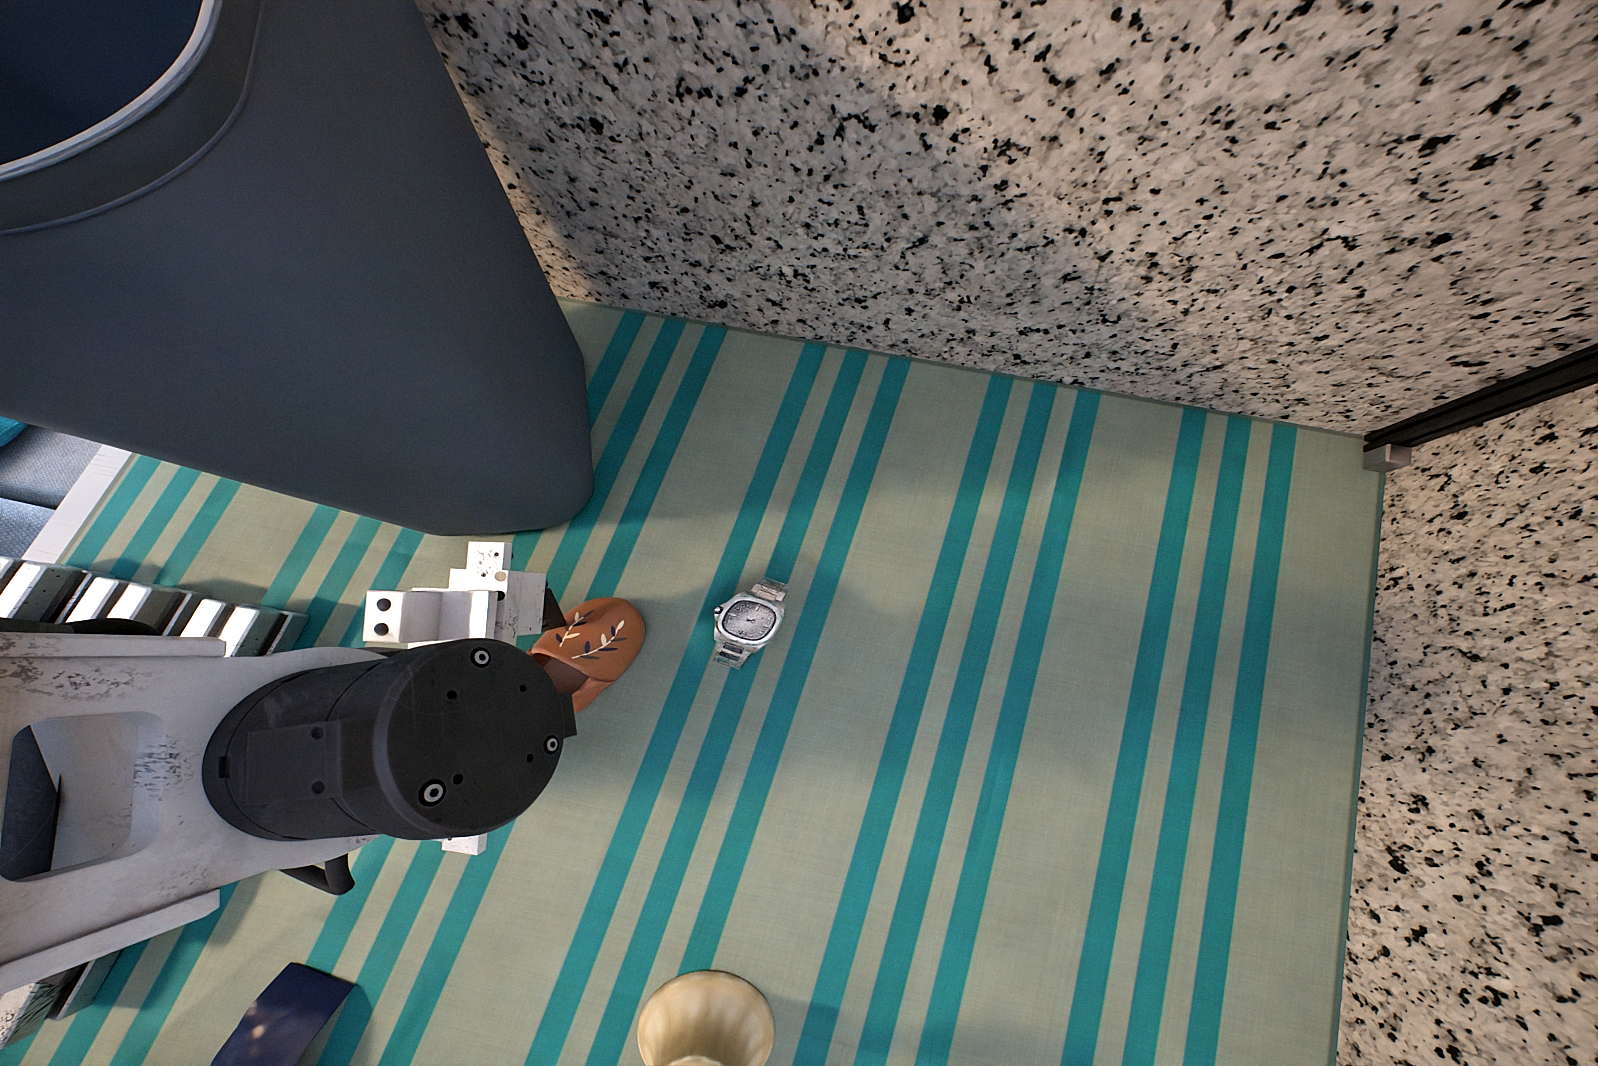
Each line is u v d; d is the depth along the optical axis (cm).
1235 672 37.3
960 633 37.9
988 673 37.3
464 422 22.7
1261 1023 32.3
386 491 27.4
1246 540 39.6
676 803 35.2
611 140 29.7
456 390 21.1
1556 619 29.0
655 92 26.6
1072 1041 32.1
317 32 13.8
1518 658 30.0
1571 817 26.2
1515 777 28.5
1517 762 28.6
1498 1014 26.3
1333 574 39.0
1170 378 39.6
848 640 37.8
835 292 37.8
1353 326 31.9
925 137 26.1
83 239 11.0
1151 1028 32.2
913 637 37.9
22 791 11.6
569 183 33.1
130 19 22.3
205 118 10.7
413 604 23.1
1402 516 38.6
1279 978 32.8
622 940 33.3
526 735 14.5
